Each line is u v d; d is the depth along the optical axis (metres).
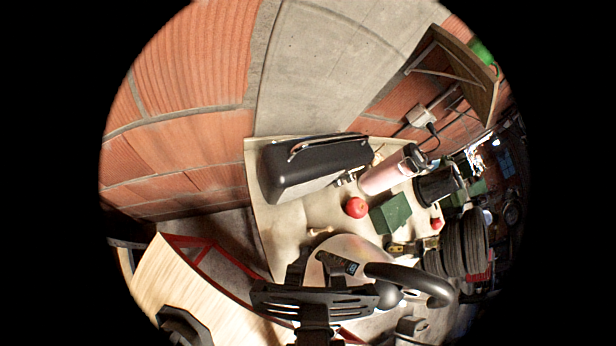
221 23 0.102
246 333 0.245
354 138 0.263
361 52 0.207
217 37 0.121
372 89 0.315
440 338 1.122
